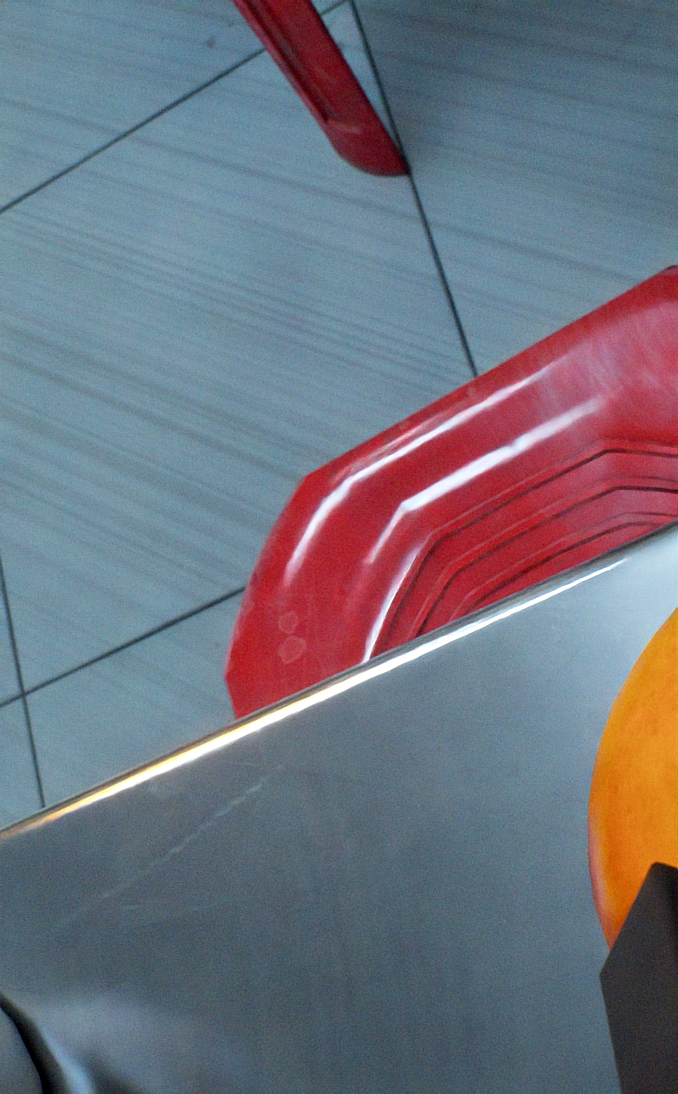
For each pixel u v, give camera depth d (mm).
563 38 1209
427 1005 265
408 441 649
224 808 293
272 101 1328
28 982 303
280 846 285
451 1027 262
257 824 289
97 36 1445
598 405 614
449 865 269
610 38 1189
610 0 1198
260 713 296
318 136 1296
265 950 281
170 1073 284
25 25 1494
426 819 274
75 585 1293
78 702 1261
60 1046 296
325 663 642
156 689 1230
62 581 1300
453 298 1195
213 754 297
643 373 610
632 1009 113
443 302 1198
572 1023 253
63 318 1375
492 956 262
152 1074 286
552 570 608
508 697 272
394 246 1232
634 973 115
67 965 300
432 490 640
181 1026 285
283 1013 277
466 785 272
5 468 1362
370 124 1198
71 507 1316
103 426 1322
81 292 1373
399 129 1259
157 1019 288
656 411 602
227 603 1219
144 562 1266
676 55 1159
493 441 633
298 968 278
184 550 1250
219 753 296
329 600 649
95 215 1389
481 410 637
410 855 273
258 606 664
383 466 651
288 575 659
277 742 291
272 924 282
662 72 1160
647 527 594
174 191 1353
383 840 276
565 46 1206
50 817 311
